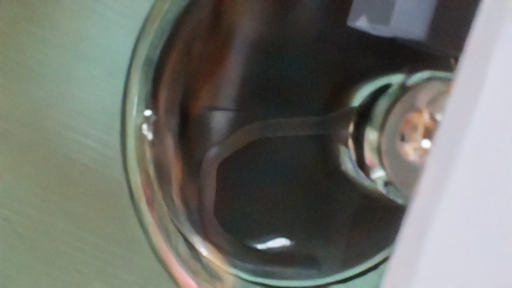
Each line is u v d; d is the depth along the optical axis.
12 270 0.147
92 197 0.149
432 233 0.051
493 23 0.051
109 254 0.152
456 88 0.054
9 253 0.146
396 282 0.055
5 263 0.146
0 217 0.145
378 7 0.091
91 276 0.151
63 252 0.149
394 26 0.087
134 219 0.152
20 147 0.145
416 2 0.087
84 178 0.148
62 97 0.146
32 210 0.146
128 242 0.152
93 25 0.146
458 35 0.090
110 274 0.152
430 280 0.050
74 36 0.145
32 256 0.147
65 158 0.147
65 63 0.145
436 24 0.088
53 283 0.149
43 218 0.147
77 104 0.146
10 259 0.146
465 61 0.054
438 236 0.050
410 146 0.088
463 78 0.054
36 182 0.146
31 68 0.143
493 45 0.050
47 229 0.148
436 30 0.089
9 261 0.146
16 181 0.145
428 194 0.054
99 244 0.151
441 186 0.052
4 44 0.142
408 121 0.088
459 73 0.055
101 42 0.146
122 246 0.152
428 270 0.051
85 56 0.146
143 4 0.148
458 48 0.090
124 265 0.153
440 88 0.089
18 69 0.143
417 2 0.087
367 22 0.093
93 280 0.151
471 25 0.090
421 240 0.053
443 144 0.054
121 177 0.150
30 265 0.148
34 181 0.146
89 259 0.151
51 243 0.148
